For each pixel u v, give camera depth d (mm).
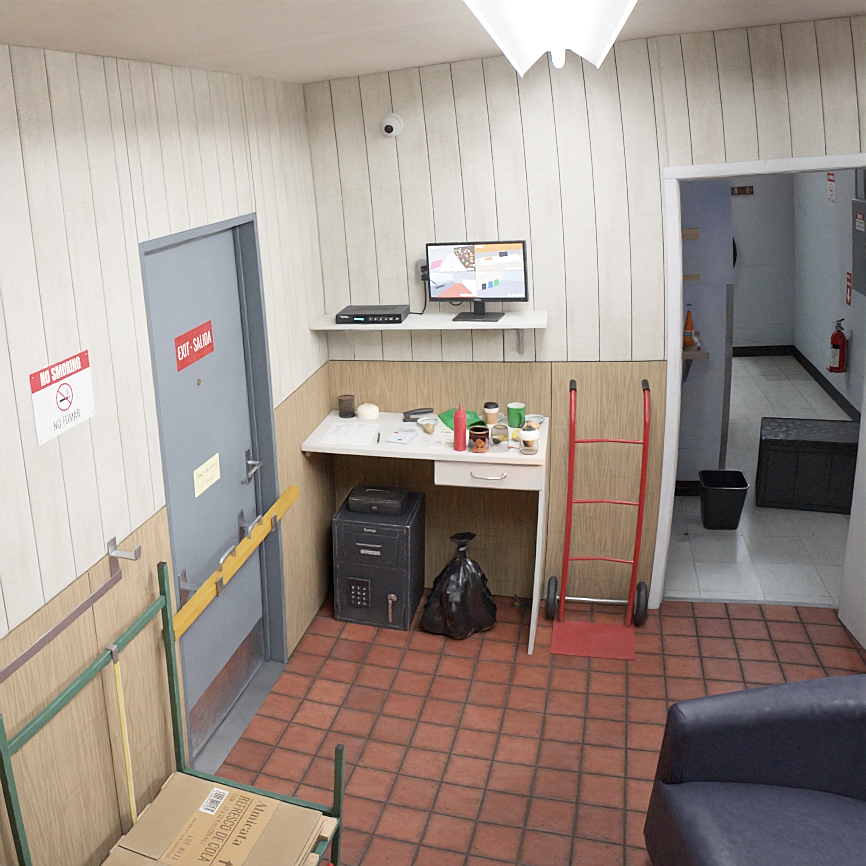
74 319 1965
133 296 2207
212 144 2702
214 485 2805
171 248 2604
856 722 1385
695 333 3683
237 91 2921
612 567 2996
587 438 3032
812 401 4485
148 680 2191
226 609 2869
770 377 5139
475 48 2752
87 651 1940
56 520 1861
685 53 2610
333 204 3595
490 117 3123
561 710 2439
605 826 1841
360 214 3525
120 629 2075
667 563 3186
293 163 3413
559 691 2550
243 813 1941
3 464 1713
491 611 3037
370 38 2300
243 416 3045
